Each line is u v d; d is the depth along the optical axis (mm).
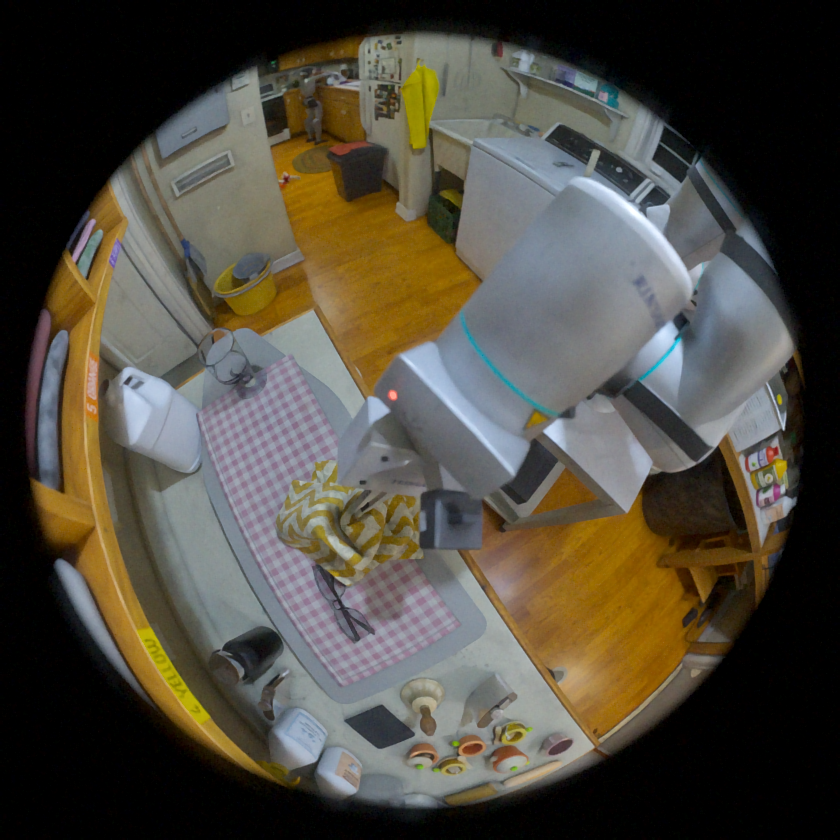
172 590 417
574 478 1521
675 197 213
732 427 712
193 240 1335
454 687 459
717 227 171
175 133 603
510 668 473
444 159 1539
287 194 2323
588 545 1401
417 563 470
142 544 423
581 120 1104
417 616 439
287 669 450
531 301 147
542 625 1261
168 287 1230
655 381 193
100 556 112
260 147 1081
